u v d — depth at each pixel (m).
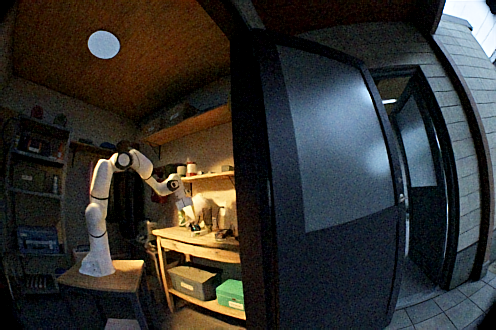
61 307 0.405
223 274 1.307
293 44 0.770
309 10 1.086
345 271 0.541
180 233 1.169
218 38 1.186
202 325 0.900
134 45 1.044
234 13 0.645
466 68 0.471
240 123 0.690
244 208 0.615
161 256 1.155
